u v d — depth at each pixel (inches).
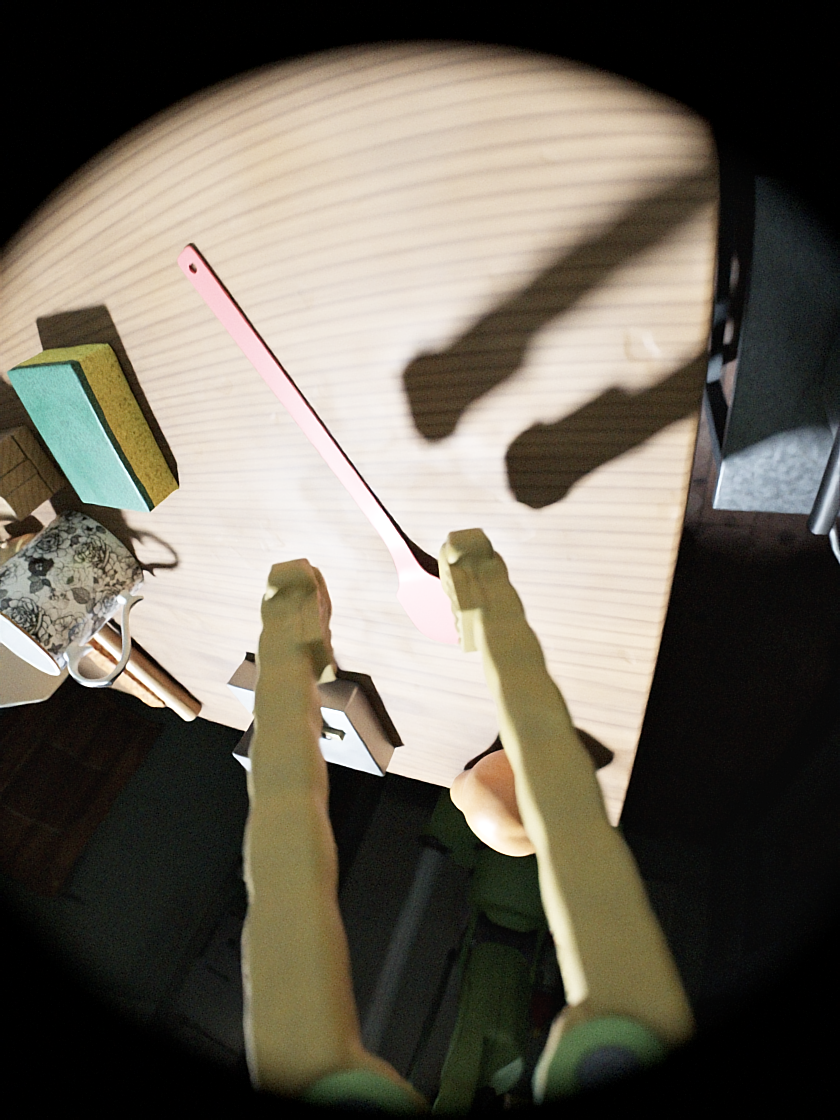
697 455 39.08
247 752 12.04
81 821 38.52
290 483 8.45
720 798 76.85
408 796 100.44
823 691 52.10
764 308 16.44
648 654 8.41
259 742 4.17
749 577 45.43
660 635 8.04
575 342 5.25
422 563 8.75
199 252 5.87
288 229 5.34
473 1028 20.11
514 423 6.22
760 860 62.46
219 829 58.99
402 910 37.10
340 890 90.76
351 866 93.99
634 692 9.30
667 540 6.65
